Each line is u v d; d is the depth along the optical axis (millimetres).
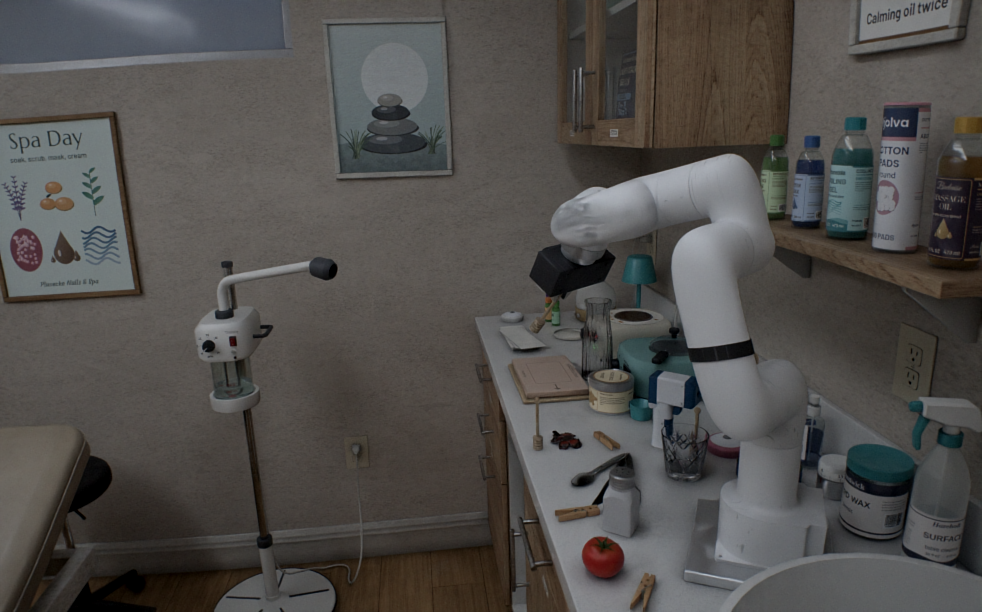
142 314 2147
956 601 694
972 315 878
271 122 2044
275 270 1700
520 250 2233
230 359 1773
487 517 2459
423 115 2083
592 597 893
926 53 945
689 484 1164
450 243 2200
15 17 1977
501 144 2138
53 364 2153
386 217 2155
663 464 1234
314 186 2106
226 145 2046
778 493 898
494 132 2126
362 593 2252
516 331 2013
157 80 1976
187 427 2259
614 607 872
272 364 2237
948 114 914
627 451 1287
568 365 1685
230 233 2114
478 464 2418
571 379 1590
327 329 2227
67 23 1998
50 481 1308
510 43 2064
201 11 2038
